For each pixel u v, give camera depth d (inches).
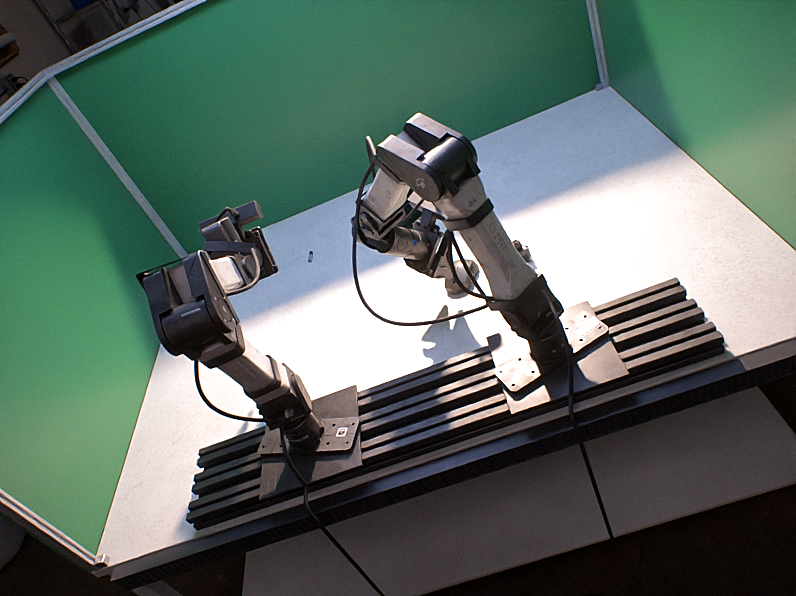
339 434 43.53
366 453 42.18
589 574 60.77
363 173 74.37
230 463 46.58
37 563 91.89
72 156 63.55
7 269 49.23
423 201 46.63
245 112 68.49
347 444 42.57
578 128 65.89
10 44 149.61
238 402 54.16
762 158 42.68
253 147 71.04
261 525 43.37
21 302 49.39
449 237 38.02
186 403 56.97
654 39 53.17
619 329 41.60
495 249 37.06
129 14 229.44
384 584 58.28
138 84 65.57
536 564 63.47
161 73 65.11
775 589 53.96
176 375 60.97
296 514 42.90
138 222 71.47
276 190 74.62
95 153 67.98
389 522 62.99
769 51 37.18
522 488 60.04
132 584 45.61
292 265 67.99
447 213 36.95
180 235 77.09
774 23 35.67
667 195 52.31
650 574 58.67
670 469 55.78
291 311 61.42
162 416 56.93
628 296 43.46
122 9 220.37
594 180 57.91
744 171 45.97
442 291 54.53
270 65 65.69
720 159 49.19
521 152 66.81
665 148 57.30
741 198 48.11
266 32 63.66
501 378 41.58
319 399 47.61
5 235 50.38
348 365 52.12
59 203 58.67
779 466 52.36
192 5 60.77
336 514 42.72
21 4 162.59
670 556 59.14
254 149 71.20
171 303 33.75
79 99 65.92
